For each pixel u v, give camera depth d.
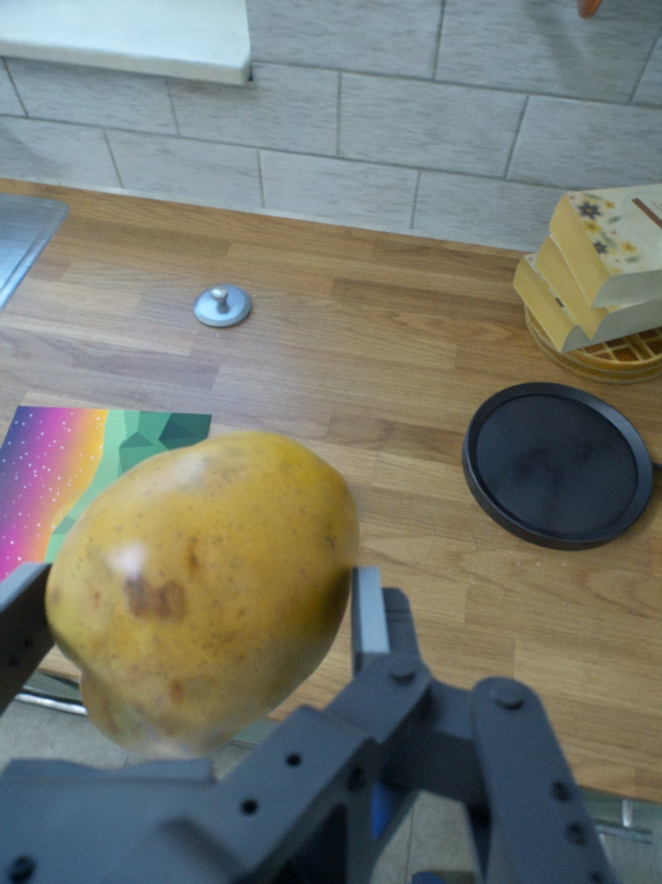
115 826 0.078
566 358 0.632
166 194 0.799
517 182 0.689
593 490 0.558
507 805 0.081
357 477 0.579
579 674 0.485
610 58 0.565
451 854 1.164
